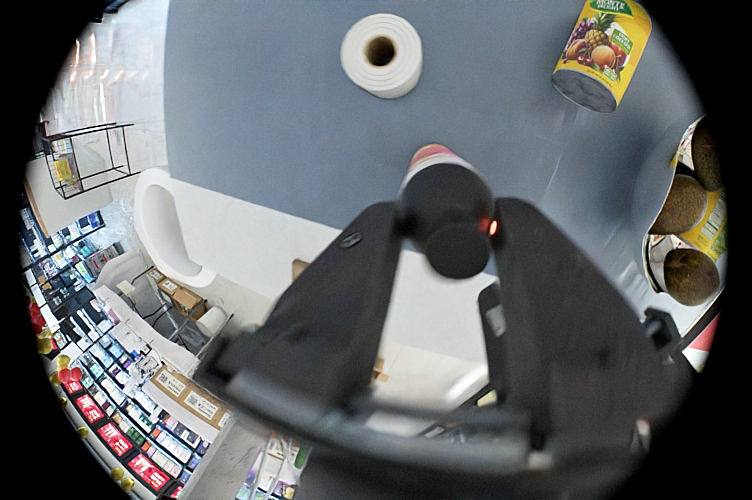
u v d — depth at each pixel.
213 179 0.339
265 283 0.430
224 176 0.331
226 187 0.340
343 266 0.076
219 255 0.429
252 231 0.372
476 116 0.221
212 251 0.430
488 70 0.194
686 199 0.115
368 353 0.061
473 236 0.071
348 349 0.052
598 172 0.206
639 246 0.159
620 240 0.231
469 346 0.391
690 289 0.116
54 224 1.078
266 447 0.199
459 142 0.239
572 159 0.210
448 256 0.076
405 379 1.818
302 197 0.317
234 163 0.315
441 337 0.392
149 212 0.781
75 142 1.555
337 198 0.306
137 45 0.871
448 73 0.206
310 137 0.273
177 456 1.910
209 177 0.339
